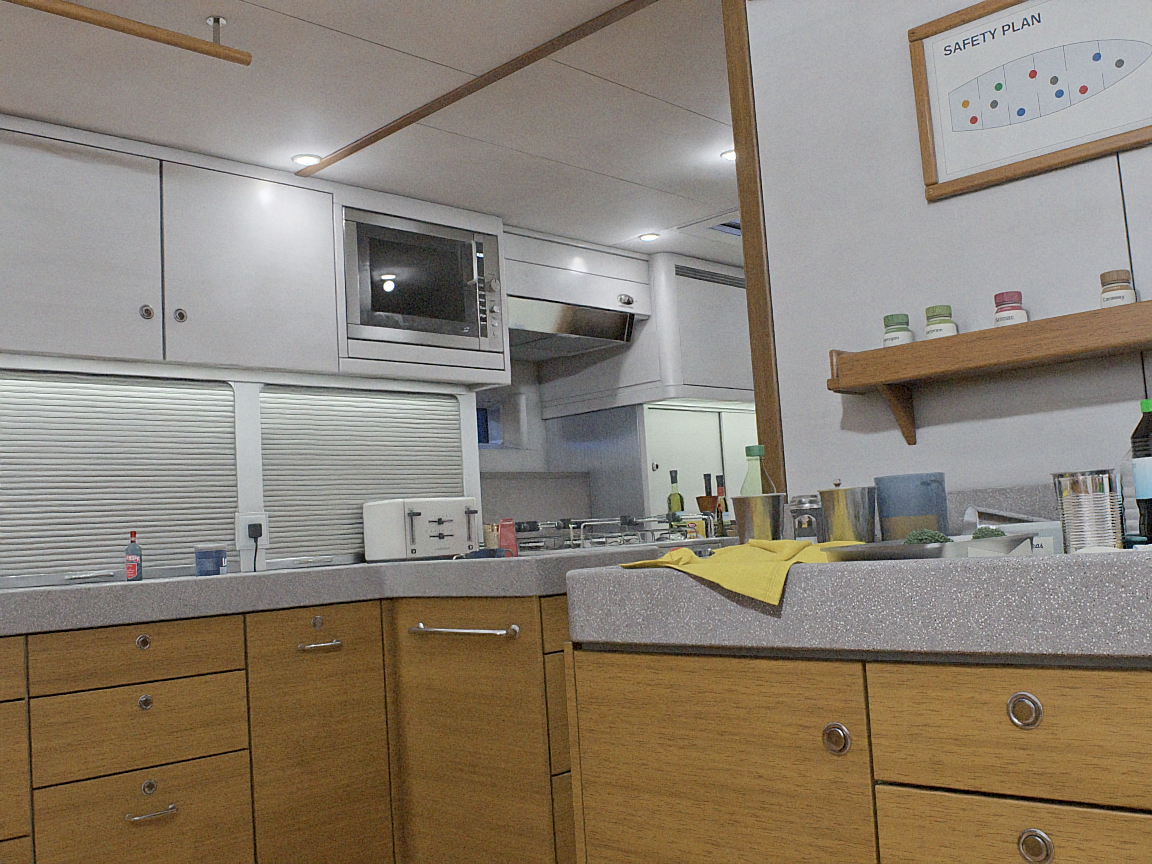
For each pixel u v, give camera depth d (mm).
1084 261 1618
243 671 2800
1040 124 1660
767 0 2033
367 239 3208
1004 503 1680
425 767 3030
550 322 3850
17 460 2621
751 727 1322
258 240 2943
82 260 2589
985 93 1723
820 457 1933
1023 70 1679
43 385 2685
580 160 3108
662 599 1406
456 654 2945
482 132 2842
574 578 1519
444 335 3379
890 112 1850
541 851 2698
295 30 2202
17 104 2447
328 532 3234
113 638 2568
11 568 2583
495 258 3570
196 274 2801
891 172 1846
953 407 1760
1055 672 1069
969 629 1117
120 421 2818
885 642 1184
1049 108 1650
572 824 2743
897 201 1838
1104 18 1593
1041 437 1658
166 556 2867
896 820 1184
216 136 2738
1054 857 1062
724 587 1321
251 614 2834
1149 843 1000
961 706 1136
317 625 2967
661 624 1406
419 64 2406
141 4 2045
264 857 2779
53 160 2562
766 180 2027
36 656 2437
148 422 2873
